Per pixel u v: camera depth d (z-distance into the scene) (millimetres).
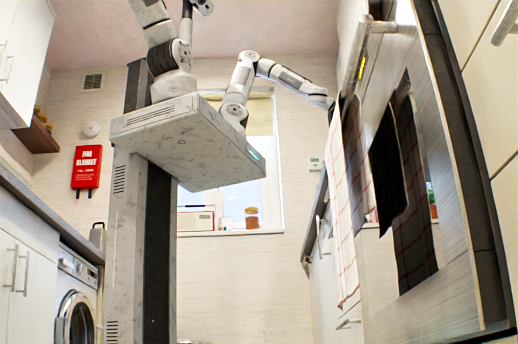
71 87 3139
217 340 2474
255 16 2862
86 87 3193
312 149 2939
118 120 1438
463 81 575
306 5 2790
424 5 618
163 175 1648
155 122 1372
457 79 576
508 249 450
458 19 541
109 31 2882
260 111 3127
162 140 1450
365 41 686
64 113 3053
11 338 1450
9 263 1505
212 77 3158
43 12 2338
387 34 725
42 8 2322
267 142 3139
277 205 2961
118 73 3181
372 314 912
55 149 2847
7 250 1495
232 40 3063
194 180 1740
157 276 1486
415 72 608
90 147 2901
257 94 3135
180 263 2648
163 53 1429
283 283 2604
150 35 1441
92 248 2289
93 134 2949
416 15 594
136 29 2891
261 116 3113
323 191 1681
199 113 1339
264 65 2095
